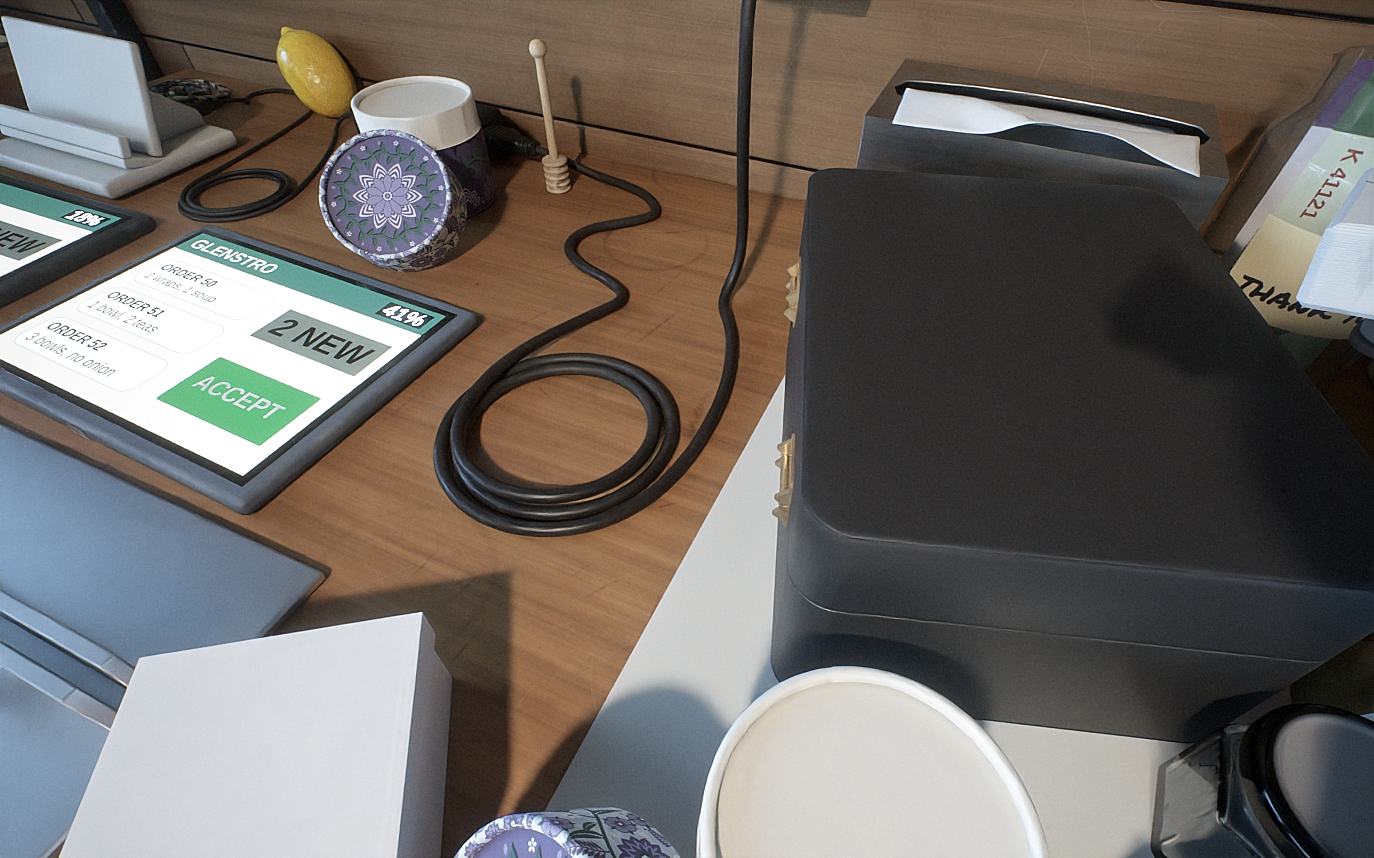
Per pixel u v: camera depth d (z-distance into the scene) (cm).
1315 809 18.4
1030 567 18.2
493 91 60.0
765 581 30.0
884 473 19.5
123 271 44.2
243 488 31.8
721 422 37.0
